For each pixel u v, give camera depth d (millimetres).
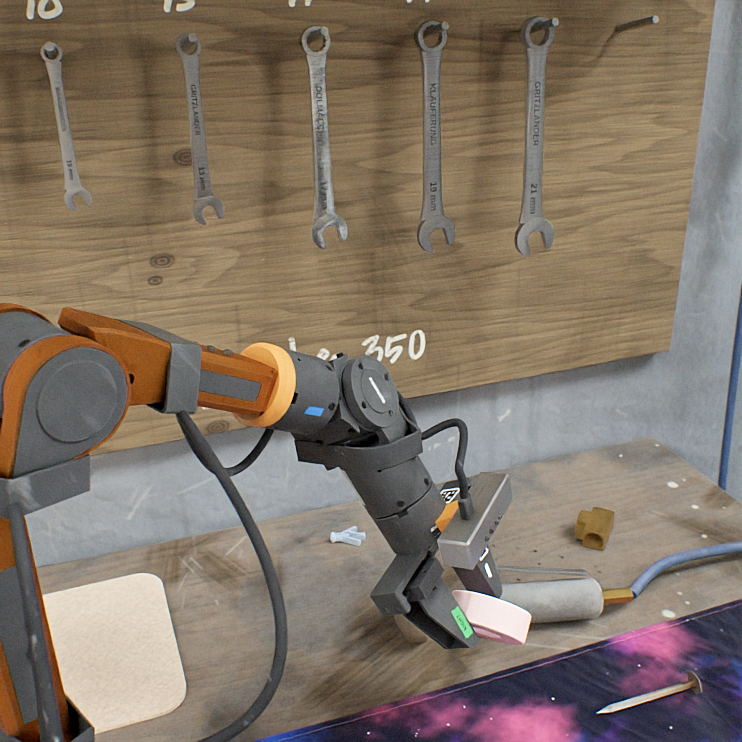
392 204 905
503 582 911
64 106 729
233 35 782
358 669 800
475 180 925
